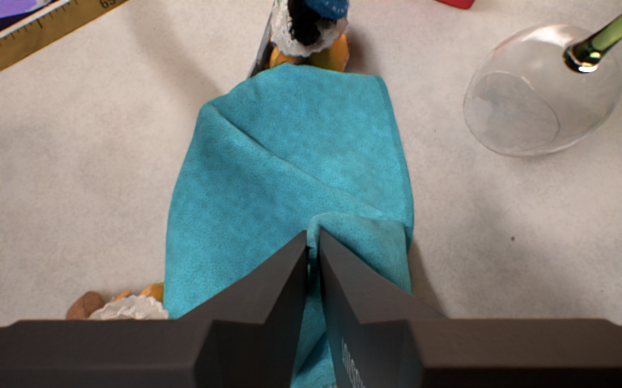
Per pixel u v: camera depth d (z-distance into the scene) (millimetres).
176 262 156
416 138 201
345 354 67
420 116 204
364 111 193
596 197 191
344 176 177
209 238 161
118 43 220
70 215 194
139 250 189
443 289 181
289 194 161
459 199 192
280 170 157
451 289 181
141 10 225
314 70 182
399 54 214
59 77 215
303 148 180
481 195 192
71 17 224
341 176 176
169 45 219
